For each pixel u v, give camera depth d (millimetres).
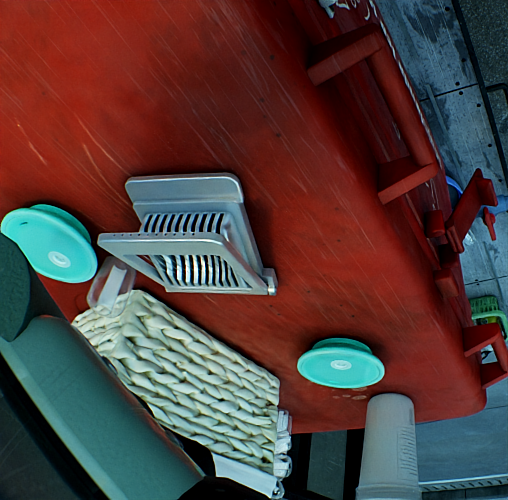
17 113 229
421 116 724
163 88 224
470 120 861
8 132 240
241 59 212
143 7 184
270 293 356
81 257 318
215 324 437
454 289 438
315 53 248
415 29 711
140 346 364
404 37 724
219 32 199
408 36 722
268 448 476
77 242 303
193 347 415
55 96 222
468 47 731
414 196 439
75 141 251
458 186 978
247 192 291
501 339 516
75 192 289
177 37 199
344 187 288
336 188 287
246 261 327
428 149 303
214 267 329
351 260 346
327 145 263
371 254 340
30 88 215
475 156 936
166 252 262
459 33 711
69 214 306
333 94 272
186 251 260
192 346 415
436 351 464
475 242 1164
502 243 1161
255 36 205
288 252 341
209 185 275
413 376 515
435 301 420
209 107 236
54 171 272
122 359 350
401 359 480
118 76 216
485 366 598
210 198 284
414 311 404
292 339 454
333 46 243
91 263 323
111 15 185
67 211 306
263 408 490
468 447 4000
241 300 399
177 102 232
